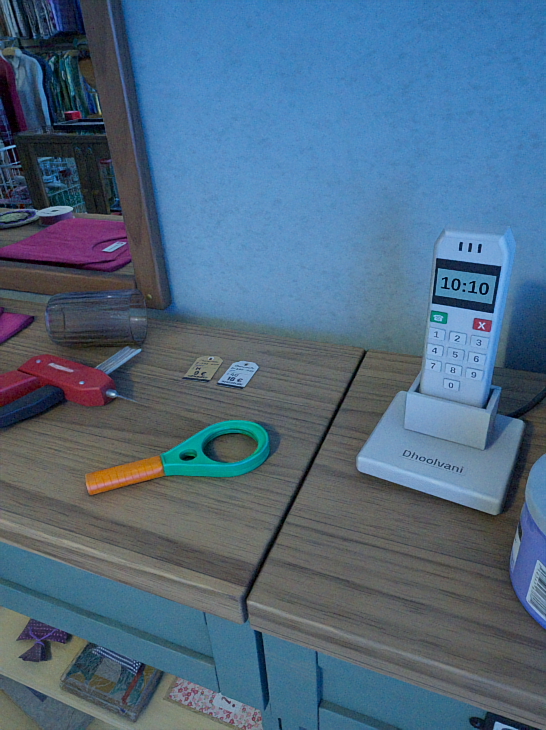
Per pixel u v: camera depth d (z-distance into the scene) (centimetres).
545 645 31.0
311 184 57.8
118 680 66.8
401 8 47.0
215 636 41.3
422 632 32.1
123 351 63.2
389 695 37.7
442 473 40.4
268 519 40.3
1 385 54.2
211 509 41.4
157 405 53.6
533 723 29.8
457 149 50.9
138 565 37.6
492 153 50.0
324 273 62.5
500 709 30.3
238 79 55.1
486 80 47.3
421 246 56.7
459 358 40.0
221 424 48.5
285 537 38.7
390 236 57.4
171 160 62.5
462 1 45.2
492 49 46.0
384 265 59.3
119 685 66.3
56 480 45.2
